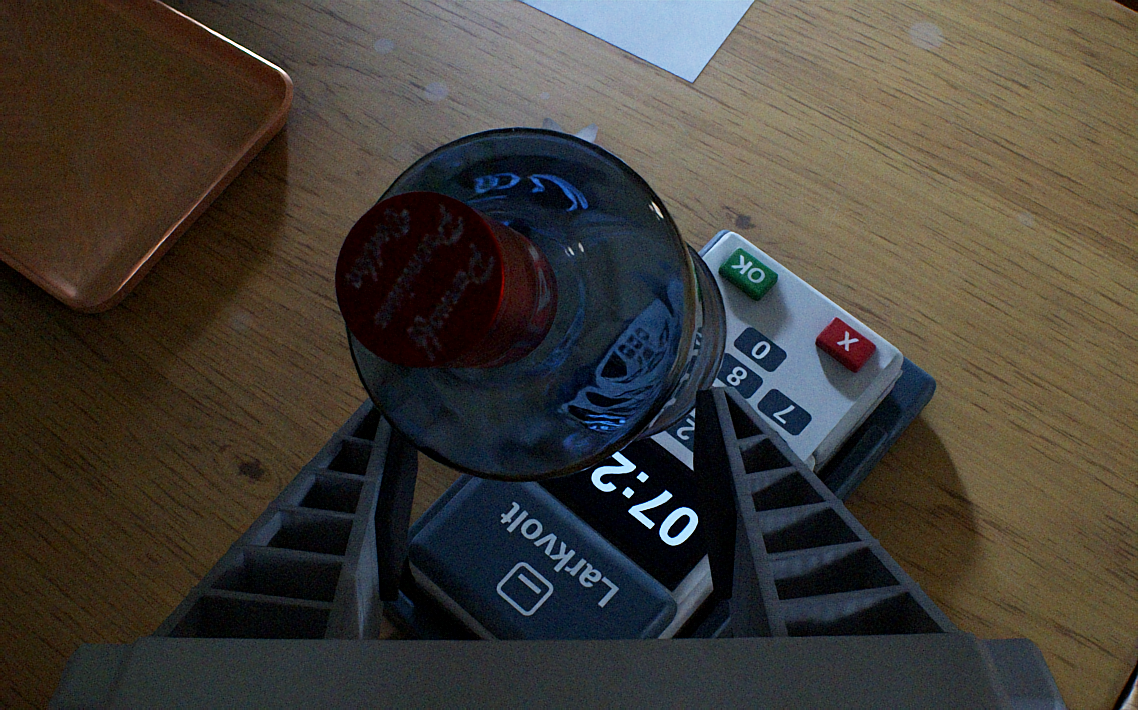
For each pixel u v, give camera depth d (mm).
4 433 530
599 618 440
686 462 477
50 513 515
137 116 591
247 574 156
